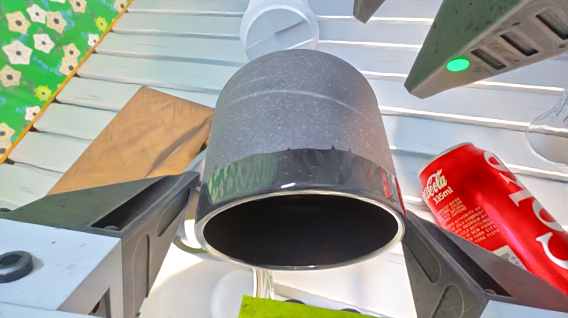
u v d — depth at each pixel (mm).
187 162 281
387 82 335
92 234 68
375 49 363
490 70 65
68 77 433
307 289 242
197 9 470
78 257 62
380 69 346
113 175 332
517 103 295
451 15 63
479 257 98
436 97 314
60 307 51
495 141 279
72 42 430
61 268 58
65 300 53
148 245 87
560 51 57
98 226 78
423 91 77
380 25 383
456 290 86
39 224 71
